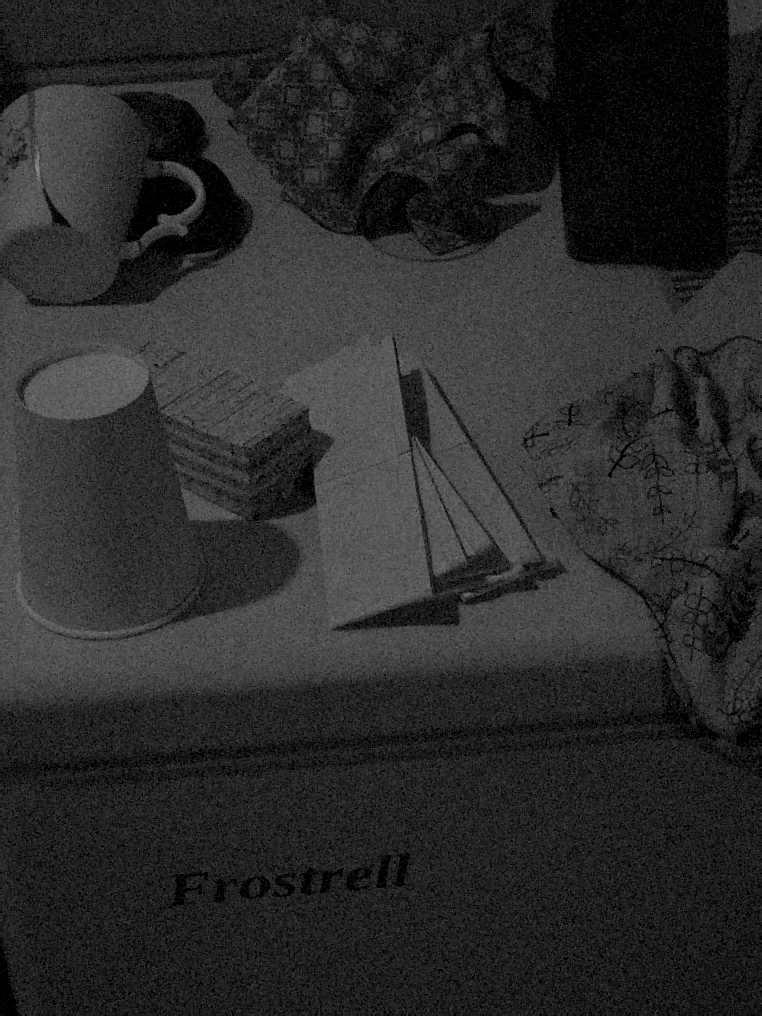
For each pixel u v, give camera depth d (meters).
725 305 1.085
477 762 0.949
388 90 1.303
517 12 1.233
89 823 0.953
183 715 0.909
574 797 0.968
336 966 1.030
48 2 1.494
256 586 0.940
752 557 0.906
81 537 0.888
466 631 0.910
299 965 1.027
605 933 1.031
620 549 0.923
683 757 0.957
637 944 1.038
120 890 0.983
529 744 0.950
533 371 1.074
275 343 1.105
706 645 0.889
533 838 0.983
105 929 1.000
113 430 0.864
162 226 1.143
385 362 1.018
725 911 1.027
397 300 1.136
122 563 0.897
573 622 0.912
